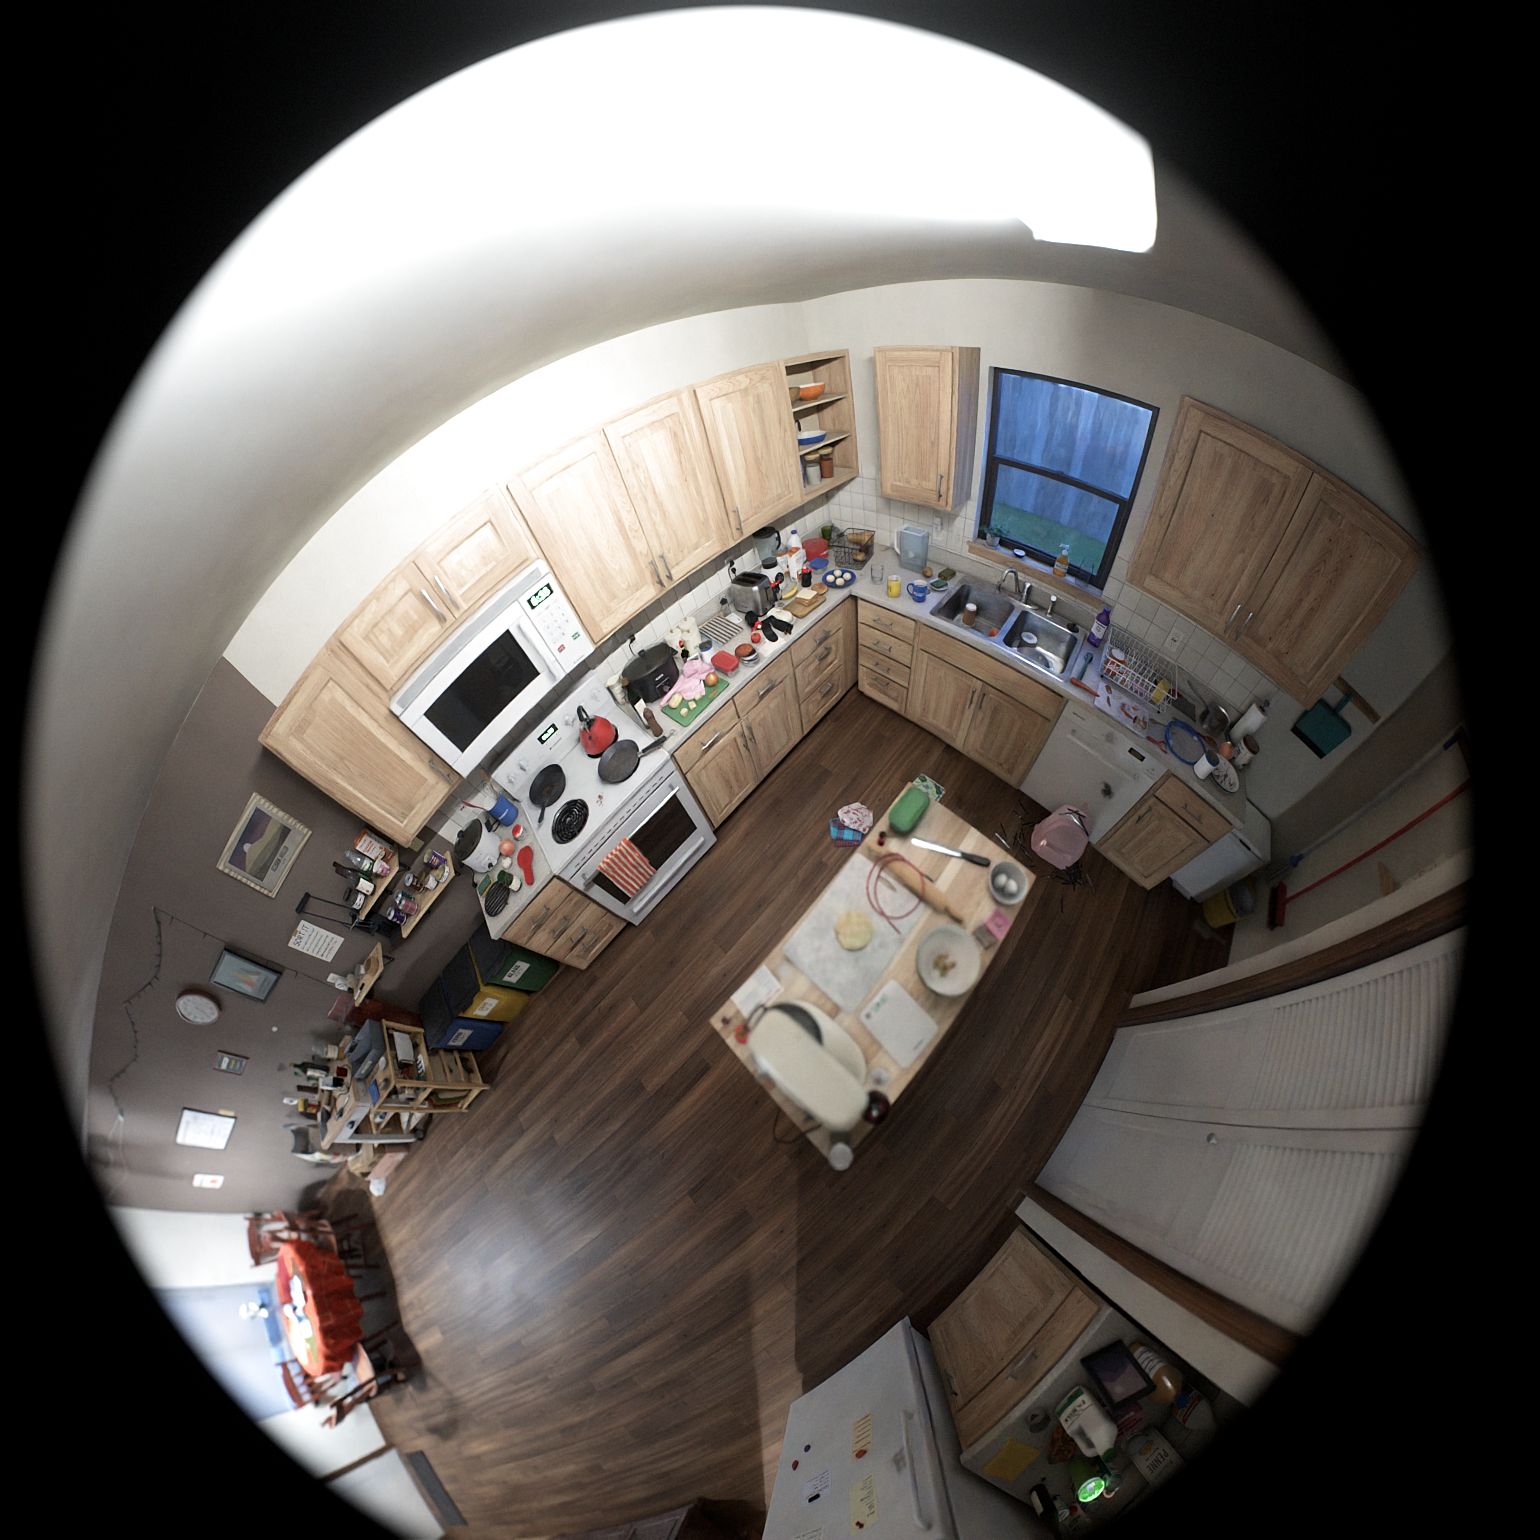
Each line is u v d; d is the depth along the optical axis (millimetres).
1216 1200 322
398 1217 1556
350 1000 1482
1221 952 1219
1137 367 513
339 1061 1399
